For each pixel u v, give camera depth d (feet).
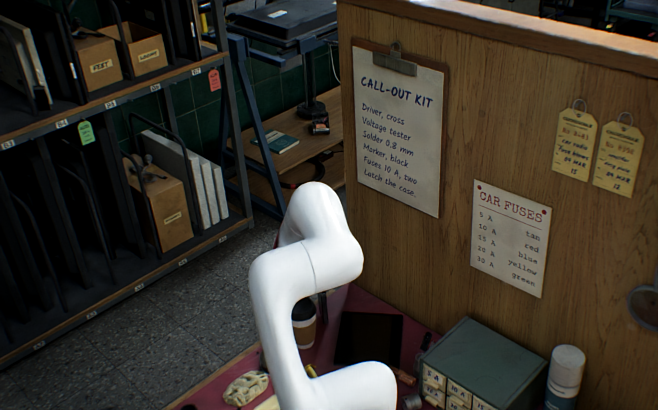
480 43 3.464
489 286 4.188
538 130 3.438
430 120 3.915
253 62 12.158
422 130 3.995
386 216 4.620
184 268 10.038
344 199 11.349
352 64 4.190
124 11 9.496
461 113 3.754
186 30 8.716
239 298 9.409
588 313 3.717
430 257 4.473
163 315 9.205
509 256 3.944
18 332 8.750
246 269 9.936
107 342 8.832
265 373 4.534
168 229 9.897
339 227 3.243
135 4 9.188
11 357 8.472
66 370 8.459
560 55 3.154
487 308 4.288
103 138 8.774
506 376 3.957
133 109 10.723
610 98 3.085
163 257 9.911
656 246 3.241
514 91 3.441
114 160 8.976
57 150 9.417
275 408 4.279
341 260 3.182
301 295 3.173
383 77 4.038
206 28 11.121
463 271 4.300
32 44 7.610
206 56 9.048
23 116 7.783
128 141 10.868
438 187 4.105
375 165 4.439
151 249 10.092
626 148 3.125
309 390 3.126
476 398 3.881
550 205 3.587
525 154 3.561
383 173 4.416
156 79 8.544
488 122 3.645
